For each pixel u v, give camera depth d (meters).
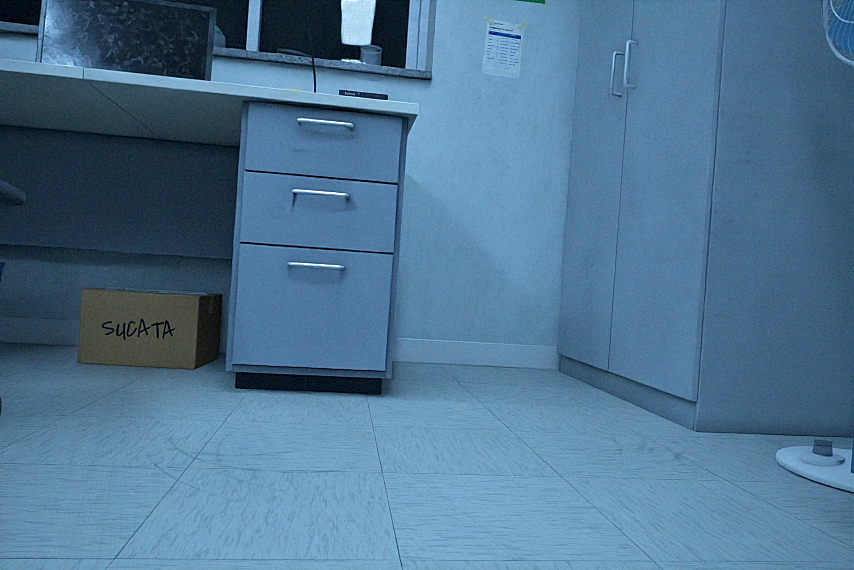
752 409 1.433
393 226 1.552
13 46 2.081
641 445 1.255
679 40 1.571
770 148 1.427
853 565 0.735
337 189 1.531
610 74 1.982
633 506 0.889
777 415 1.442
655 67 1.687
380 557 0.672
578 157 2.211
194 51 1.933
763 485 1.035
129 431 1.101
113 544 0.659
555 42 2.342
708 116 1.421
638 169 1.747
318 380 1.590
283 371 1.538
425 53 2.495
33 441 1.004
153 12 1.917
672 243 1.540
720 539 0.787
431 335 2.297
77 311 2.125
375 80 2.251
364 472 0.960
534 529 0.779
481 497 0.883
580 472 1.038
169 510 0.760
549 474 1.015
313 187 1.523
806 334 1.448
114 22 1.892
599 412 1.572
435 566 0.659
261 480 0.892
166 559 0.634
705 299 1.413
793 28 1.429
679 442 1.304
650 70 1.715
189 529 0.709
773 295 1.435
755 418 1.434
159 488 0.832
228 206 2.096
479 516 0.810
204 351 1.883
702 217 1.418
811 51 1.437
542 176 2.345
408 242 2.279
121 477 0.865
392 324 1.574
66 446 0.989
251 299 1.507
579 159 2.200
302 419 1.280
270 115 1.505
